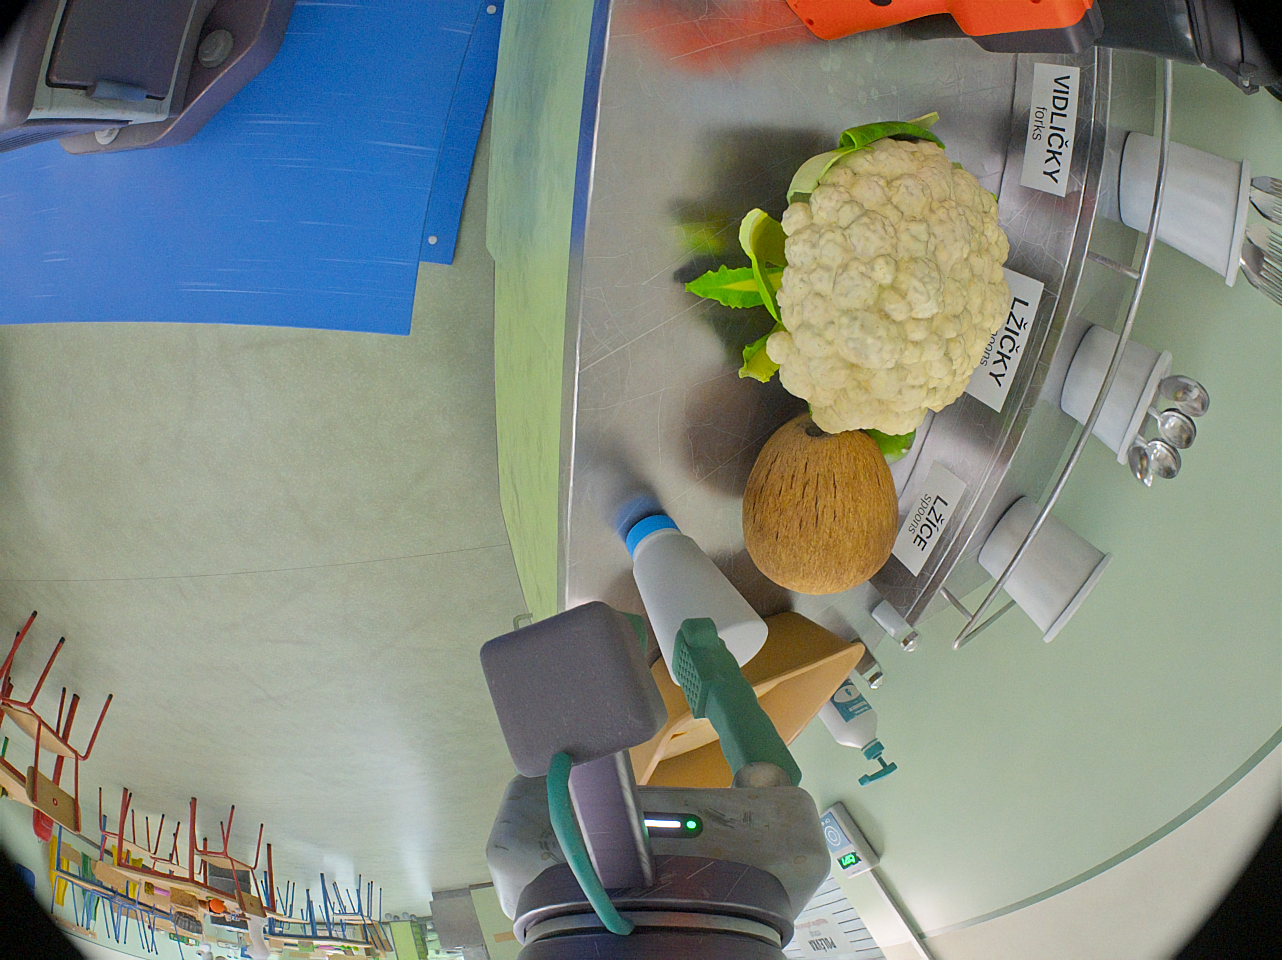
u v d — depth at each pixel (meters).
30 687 0.769
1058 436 0.368
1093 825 0.277
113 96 0.081
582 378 0.253
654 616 0.266
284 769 1.628
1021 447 0.325
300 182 0.247
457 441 1.155
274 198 0.244
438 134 0.270
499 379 0.891
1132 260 0.283
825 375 0.207
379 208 0.282
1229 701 0.157
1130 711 0.285
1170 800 0.183
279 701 1.384
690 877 0.071
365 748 1.716
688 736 0.521
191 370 0.782
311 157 0.242
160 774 1.353
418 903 4.259
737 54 0.185
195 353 0.771
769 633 0.439
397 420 1.065
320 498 1.079
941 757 0.560
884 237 0.166
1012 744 0.443
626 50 0.170
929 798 0.566
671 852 0.085
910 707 0.637
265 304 0.279
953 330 0.176
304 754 1.608
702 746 0.606
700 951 0.055
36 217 0.134
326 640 1.319
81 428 0.671
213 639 1.136
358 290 0.305
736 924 0.063
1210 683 0.189
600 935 0.059
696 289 0.237
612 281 0.231
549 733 0.062
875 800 0.685
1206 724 0.177
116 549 0.848
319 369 0.926
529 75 0.379
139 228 0.199
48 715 0.866
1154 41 0.061
